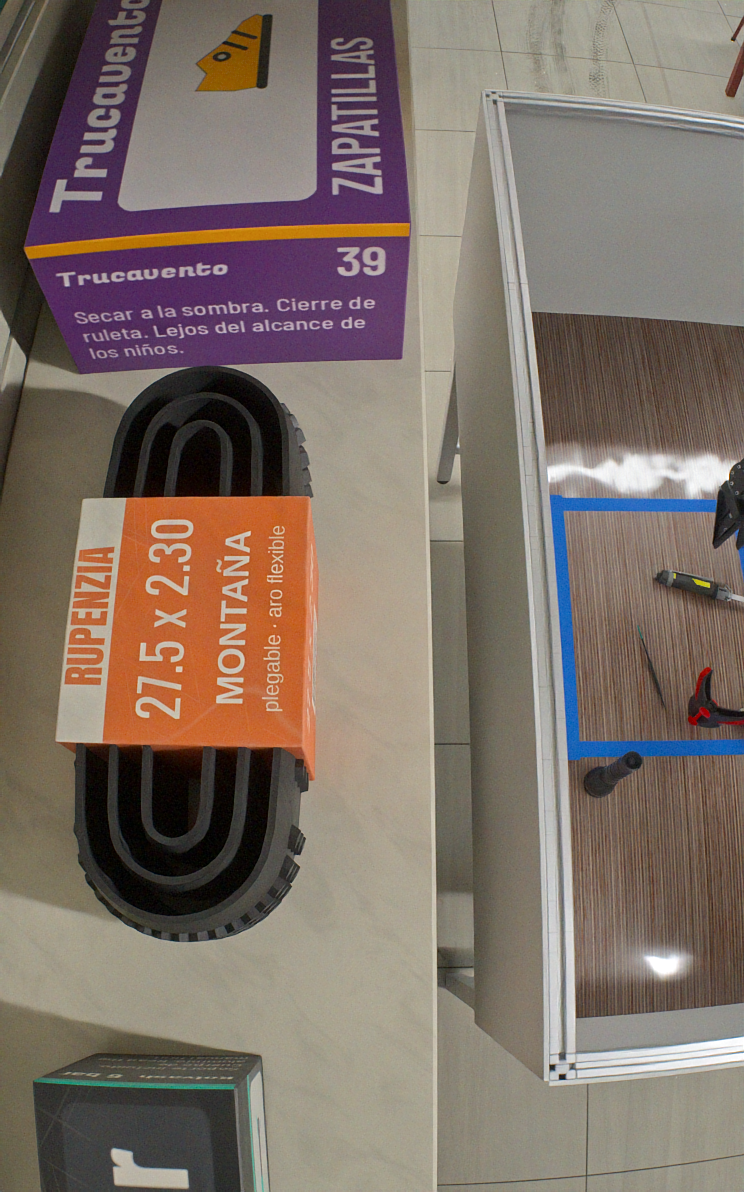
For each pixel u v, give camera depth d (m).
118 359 0.502
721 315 1.973
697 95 3.406
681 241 1.744
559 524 1.814
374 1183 0.369
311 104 0.442
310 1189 0.368
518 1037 1.055
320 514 0.484
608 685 1.701
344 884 0.419
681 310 1.966
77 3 0.527
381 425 0.503
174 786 0.410
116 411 0.505
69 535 0.478
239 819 0.346
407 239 0.421
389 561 0.475
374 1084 0.386
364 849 0.425
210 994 0.400
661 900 1.562
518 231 1.279
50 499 0.485
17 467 0.492
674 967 1.520
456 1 3.601
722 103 3.397
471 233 1.605
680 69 3.472
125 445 0.415
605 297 1.939
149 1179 0.291
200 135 0.433
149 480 0.416
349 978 0.404
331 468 0.494
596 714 1.681
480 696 1.519
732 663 1.719
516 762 1.148
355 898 0.417
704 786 1.635
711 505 1.836
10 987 0.397
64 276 0.429
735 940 1.535
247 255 0.427
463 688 2.491
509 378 1.207
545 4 3.617
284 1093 0.384
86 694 0.360
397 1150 0.375
